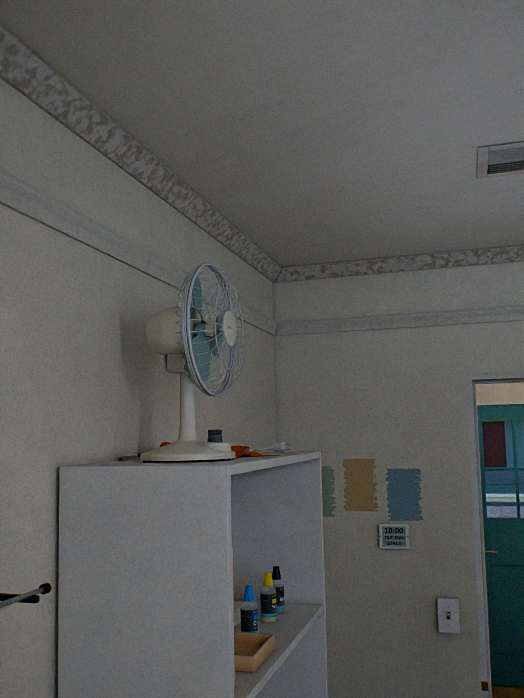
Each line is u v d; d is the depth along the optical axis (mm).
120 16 1038
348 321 2566
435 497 2426
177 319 1334
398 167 1665
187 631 1101
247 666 1268
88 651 1148
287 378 2631
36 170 1200
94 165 1396
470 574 2364
